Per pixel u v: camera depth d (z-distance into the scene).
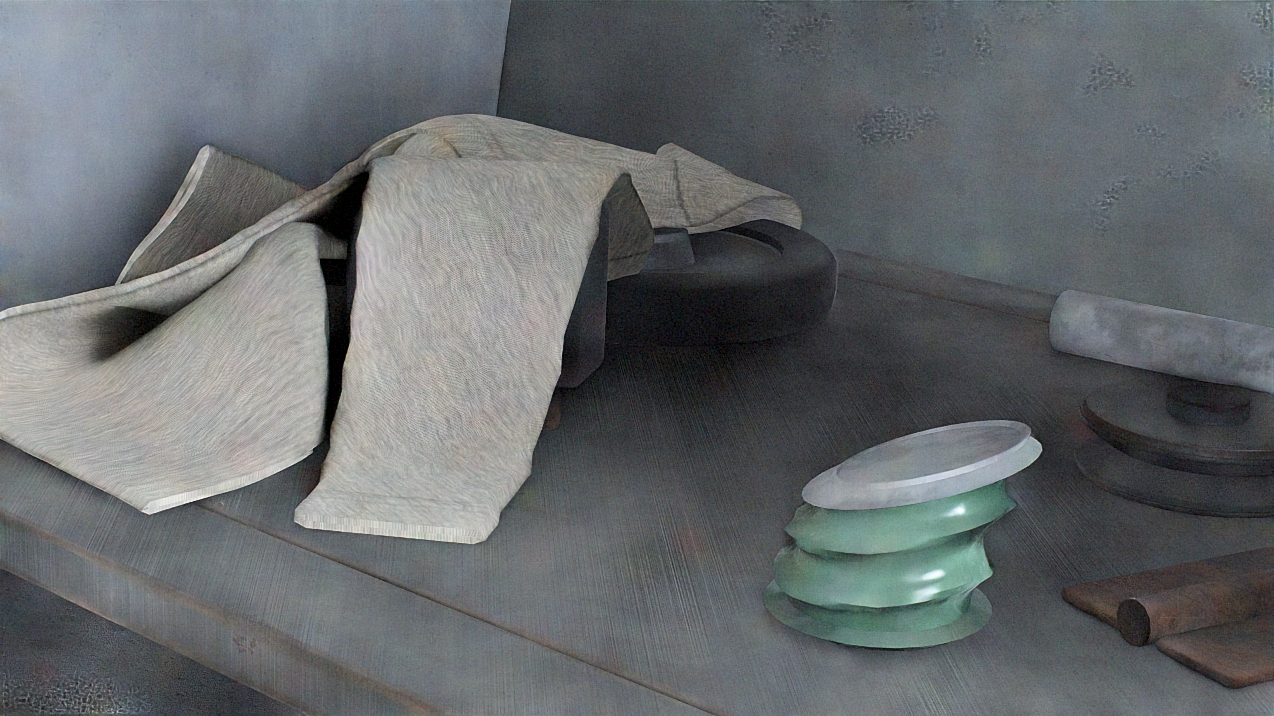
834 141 1.127
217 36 0.845
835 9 1.110
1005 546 0.655
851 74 1.111
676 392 0.802
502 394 0.718
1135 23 0.998
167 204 0.848
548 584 0.607
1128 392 0.745
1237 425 0.711
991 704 0.541
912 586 0.561
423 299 0.727
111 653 1.020
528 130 0.923
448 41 0.958
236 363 0.716
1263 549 0.652
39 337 0.773
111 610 0.613
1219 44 0.972
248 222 0.880
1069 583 0.627
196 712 0.961
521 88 1.272
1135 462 0.708
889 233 1.114
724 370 0.835
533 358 0.728
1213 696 0.553
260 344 0.718
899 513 0.556
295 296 0.736
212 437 0.694
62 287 0.825
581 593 0.602
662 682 0.545
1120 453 0.716
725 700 0.536
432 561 0.621
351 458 0.691
